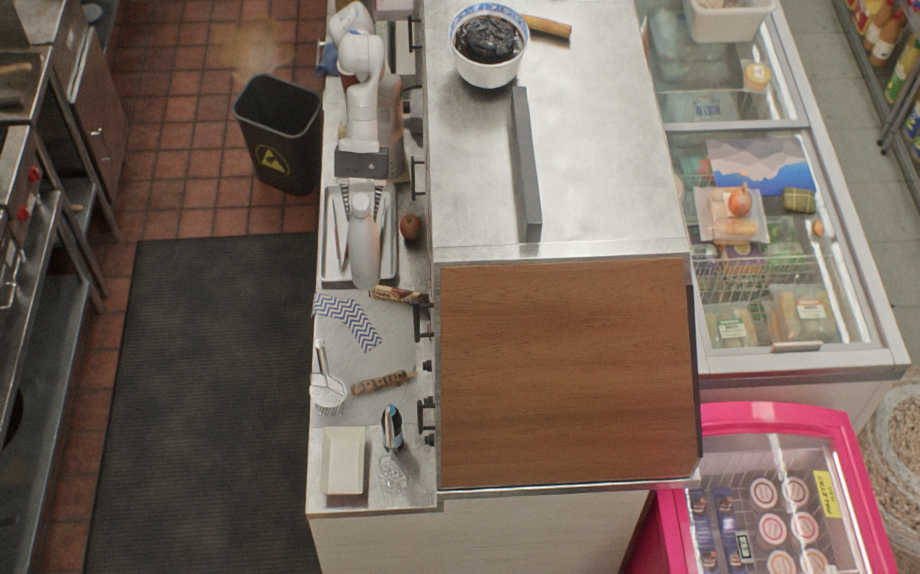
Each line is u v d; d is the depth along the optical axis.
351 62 1.856
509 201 1.596
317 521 2.251
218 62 4.408
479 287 1.578
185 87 4.311
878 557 2.288
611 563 2.572
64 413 3.372
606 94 1.744
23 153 2.855
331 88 3.013
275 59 4.424
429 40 1.822
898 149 4.147
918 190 3.821
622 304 1.640
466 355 1.736
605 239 1.553
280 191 3.969
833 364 2.519
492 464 2.081
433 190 1.608
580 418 1.944
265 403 3.394
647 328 1.702
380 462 2.262
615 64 1.790
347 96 1.902
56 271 3.722
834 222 2.822
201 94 4.288
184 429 3.332
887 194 4.000
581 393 1.866
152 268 3.725
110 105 3.709
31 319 2.890
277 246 3.793
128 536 3.111
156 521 3.141
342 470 2.275
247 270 3.725
